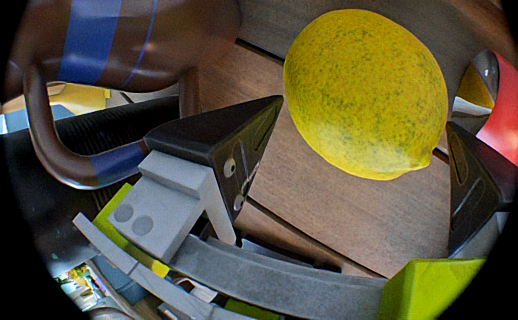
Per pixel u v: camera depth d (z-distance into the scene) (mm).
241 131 74
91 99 290
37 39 53
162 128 72
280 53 170
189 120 79
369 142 74
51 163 54
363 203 160
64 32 65
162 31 103
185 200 57
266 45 173
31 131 52
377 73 71
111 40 86
